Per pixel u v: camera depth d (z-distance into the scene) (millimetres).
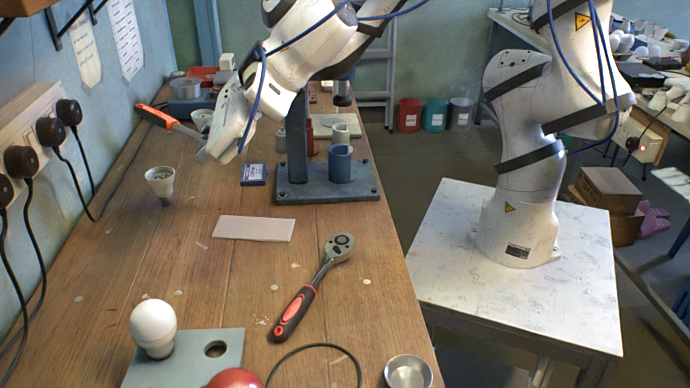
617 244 2222
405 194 2592
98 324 729
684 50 2177
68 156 944
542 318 836
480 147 3076
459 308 853
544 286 903
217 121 739
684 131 1524
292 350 688
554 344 811
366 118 3346
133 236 912
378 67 3159
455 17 3035
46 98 787
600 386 816
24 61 805
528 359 1692
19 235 770
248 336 714
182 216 969
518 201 889
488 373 1343
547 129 801
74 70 986
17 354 669
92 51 1075
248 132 626
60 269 832
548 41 740
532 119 828
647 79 1785
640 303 1931
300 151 1008
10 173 669
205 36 2801
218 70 1643
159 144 1236
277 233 923
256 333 719
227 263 851
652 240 2281
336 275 829
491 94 861
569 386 1603
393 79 3078
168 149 1213
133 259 856
